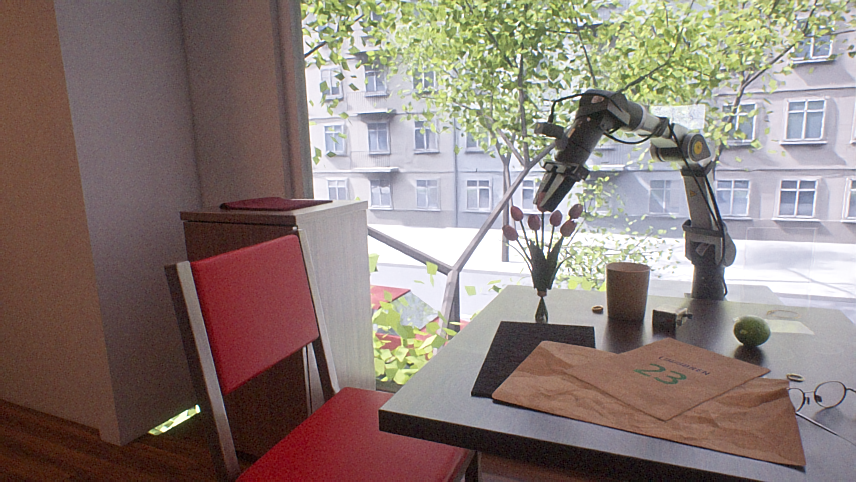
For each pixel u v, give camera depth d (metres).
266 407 1.725
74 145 1.816
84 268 1.919
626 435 0.641
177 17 2.148
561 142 1.001
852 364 0.816
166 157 2.136
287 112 2.069
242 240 1.636
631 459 0.598
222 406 1.032
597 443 0.626
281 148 2.070
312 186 2.157
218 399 1.025
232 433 1.818
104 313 1.938
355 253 1.848
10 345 2.330
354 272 1.849
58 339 2.163
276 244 1.230
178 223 2.204
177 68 2.160
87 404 2.161
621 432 0.648
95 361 1.996
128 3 1.958
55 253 2.063
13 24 1.914
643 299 1.032
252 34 2.028
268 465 1.050
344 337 1.814
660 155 1.158
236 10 2.039
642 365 0.829
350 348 1.851
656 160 1.177
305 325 1.293
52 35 1.760
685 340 0.932
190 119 2.230
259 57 2.034
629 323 1.026
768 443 0.608
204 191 2.285
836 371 0.794
